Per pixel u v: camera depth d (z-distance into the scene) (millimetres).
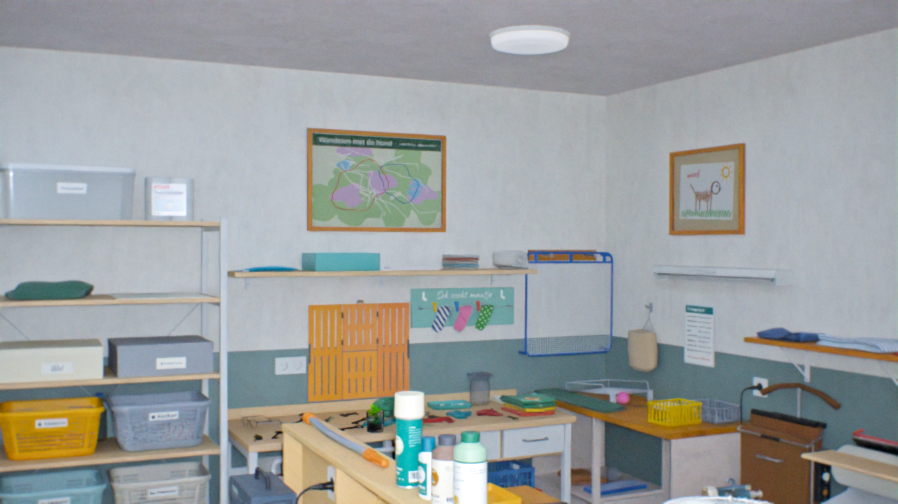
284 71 4463
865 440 3428
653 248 4874
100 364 3728
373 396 4654
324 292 4562
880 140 3591
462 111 4873
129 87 4158
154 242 4213
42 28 3604
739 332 4299
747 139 4250
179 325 4265
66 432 3704
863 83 3662
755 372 4205
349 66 4407
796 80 3980
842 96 3758
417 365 4779
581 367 5209
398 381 4711
